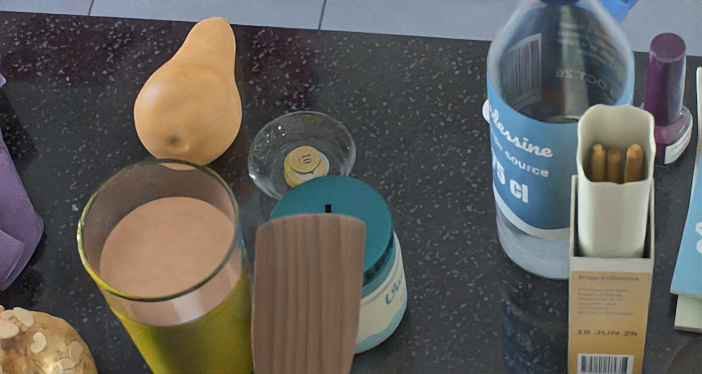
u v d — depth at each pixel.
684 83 1.063
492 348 0.979
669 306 0.980
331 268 0.754
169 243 0.907
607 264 0.834
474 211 1.030
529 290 0.997
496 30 2.241
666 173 1.029
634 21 2.224
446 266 1.012
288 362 0.772
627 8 1.091
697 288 0.964
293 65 1.106
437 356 0.980
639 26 2.218
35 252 1.050
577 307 0.875
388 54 1.102
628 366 0.929
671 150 1.013
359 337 0.965
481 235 1.021
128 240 0.911
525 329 0.983
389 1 2.287
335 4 2.295
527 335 0.981
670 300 0.982
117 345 1.008
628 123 0.809
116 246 0.910
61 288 1.034
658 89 0.974
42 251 1.050
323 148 1.068
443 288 1.004
